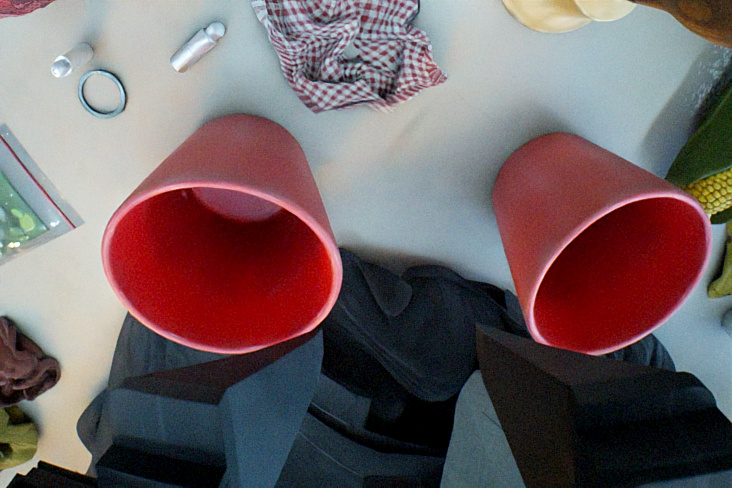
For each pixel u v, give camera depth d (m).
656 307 0.188
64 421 0.356
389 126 0.269
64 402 0.348
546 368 0.081
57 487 0.073
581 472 0.057
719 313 0.290
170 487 0.070
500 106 0.263
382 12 0.253
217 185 0.176
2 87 0.282
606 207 0.170
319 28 0.245
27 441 0.342
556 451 0.069
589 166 0.205
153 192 0.178
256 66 0.267
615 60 0.253
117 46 0.270
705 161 0.224
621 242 0.229
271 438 0.096
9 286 0.319
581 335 0.197
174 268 0.229
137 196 0.180
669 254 0.196
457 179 0.274
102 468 0.074
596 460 0.054
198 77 0.271
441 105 0.265
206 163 0.192
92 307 0.315
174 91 0.273
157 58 0.270
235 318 0.212
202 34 0.254
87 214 0.296
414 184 0.276
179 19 0.265
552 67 0.257
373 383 0.241
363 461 0.200
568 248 0.253
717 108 0.235
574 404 0.065
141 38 0.268
